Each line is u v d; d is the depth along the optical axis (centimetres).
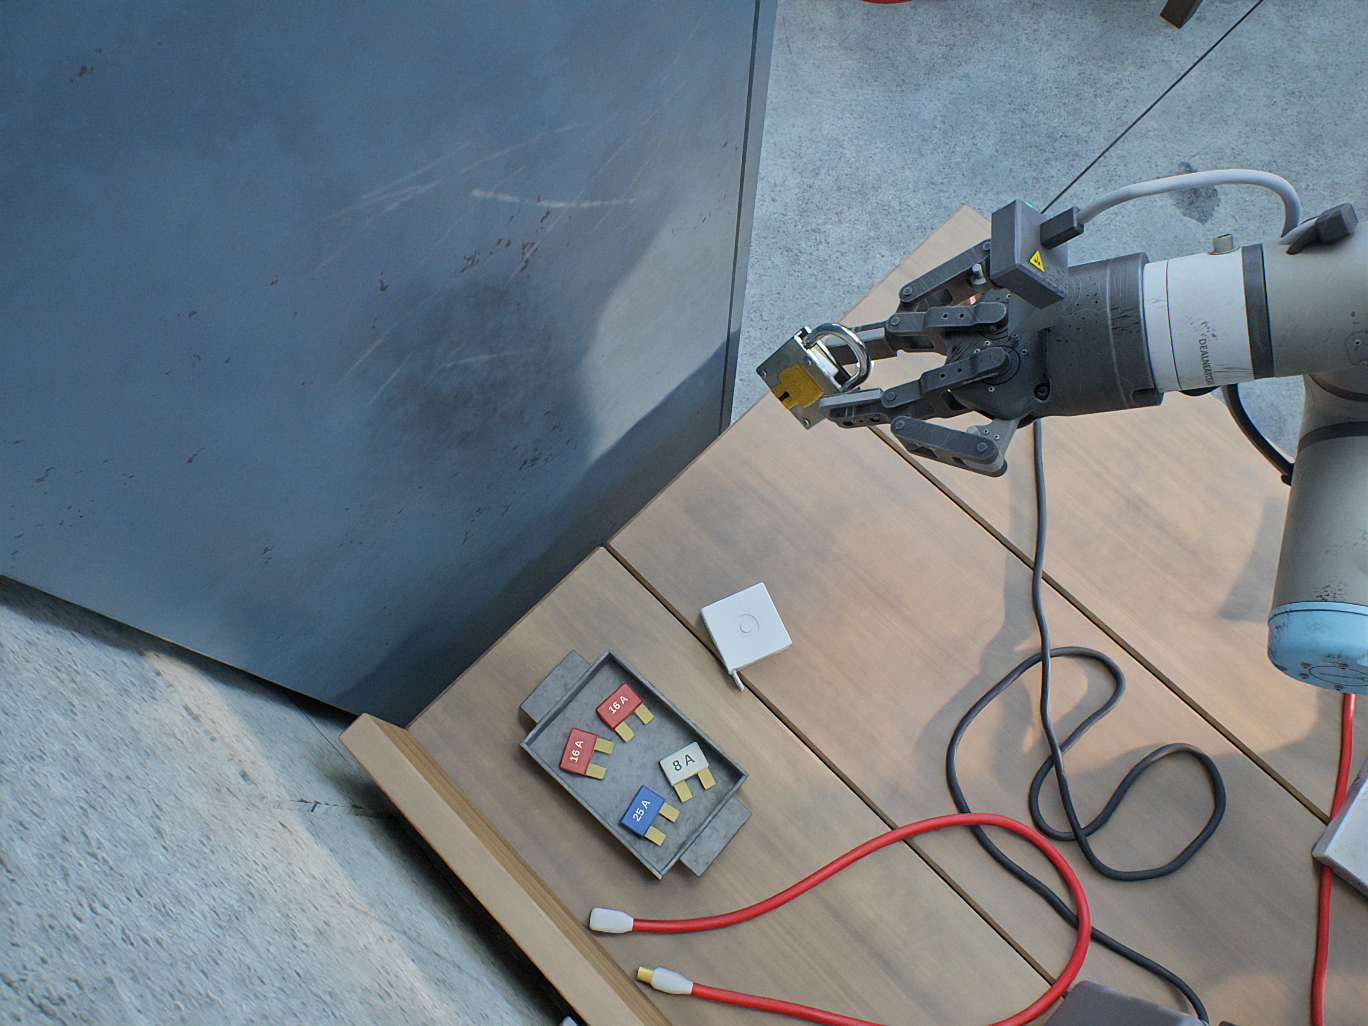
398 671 78.9
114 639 49.8
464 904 67.6
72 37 25.7
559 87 42.1
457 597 77.0
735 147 58.3
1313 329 42.7
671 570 73.7
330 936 42.2
